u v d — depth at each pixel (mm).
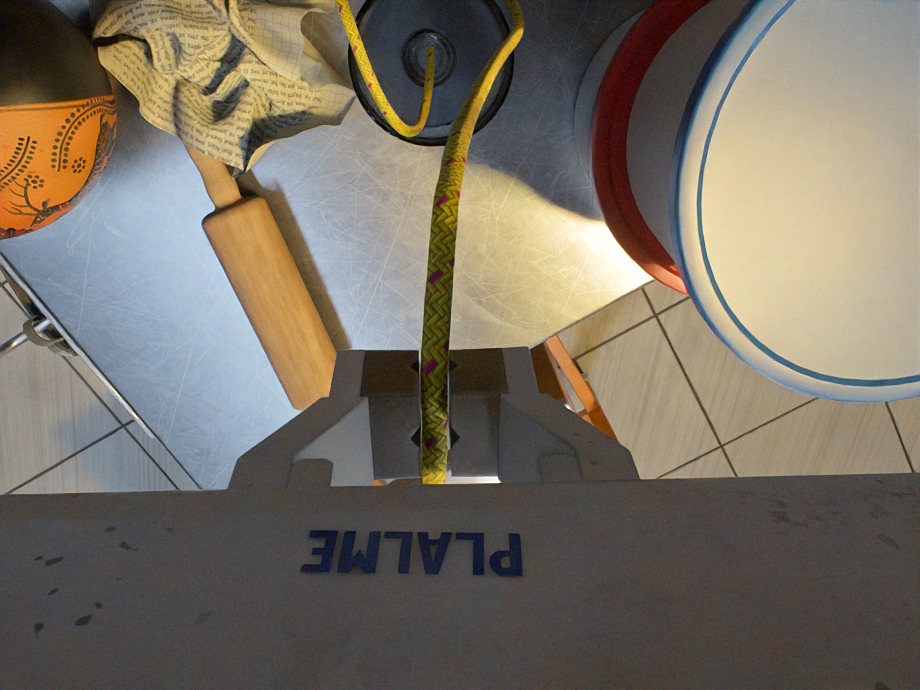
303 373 486
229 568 80
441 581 79
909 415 1612
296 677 69
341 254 501
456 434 130
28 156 353
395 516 86
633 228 380
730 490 91
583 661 71
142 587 78
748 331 271
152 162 472
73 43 365
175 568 80
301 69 426
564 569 80
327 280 507
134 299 505
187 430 543
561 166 486
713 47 259
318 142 473
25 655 71
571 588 78
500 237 502
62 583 78
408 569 80
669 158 273
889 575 80
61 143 359
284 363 484
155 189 478
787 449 1628
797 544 83
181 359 523
